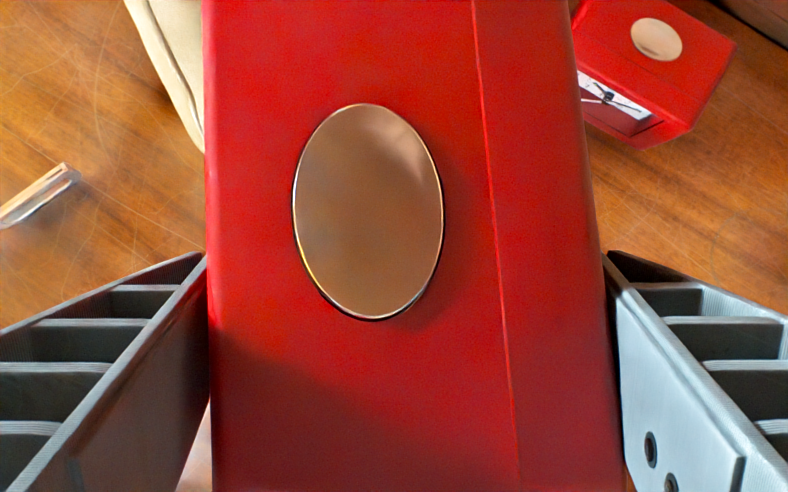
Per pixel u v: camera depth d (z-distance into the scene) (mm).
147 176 511
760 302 521
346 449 102
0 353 94
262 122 110
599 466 104
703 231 521
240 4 114
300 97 111
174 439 99
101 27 512
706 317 99
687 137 522
